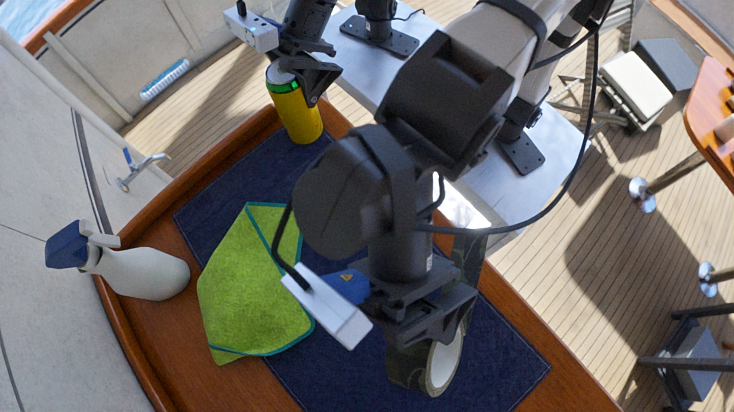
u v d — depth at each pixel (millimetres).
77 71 1179
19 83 445
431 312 256
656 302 1273
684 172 1127
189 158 1579
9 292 238
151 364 422
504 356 426
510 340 434
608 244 1388
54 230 398
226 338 420
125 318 438
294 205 205
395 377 320
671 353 1047
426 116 207
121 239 463
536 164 587
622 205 1457
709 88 840
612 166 1535
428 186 249
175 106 1712
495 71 190
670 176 1217
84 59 1186
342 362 429
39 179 414
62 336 293
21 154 382
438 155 229
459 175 218
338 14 753
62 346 282
